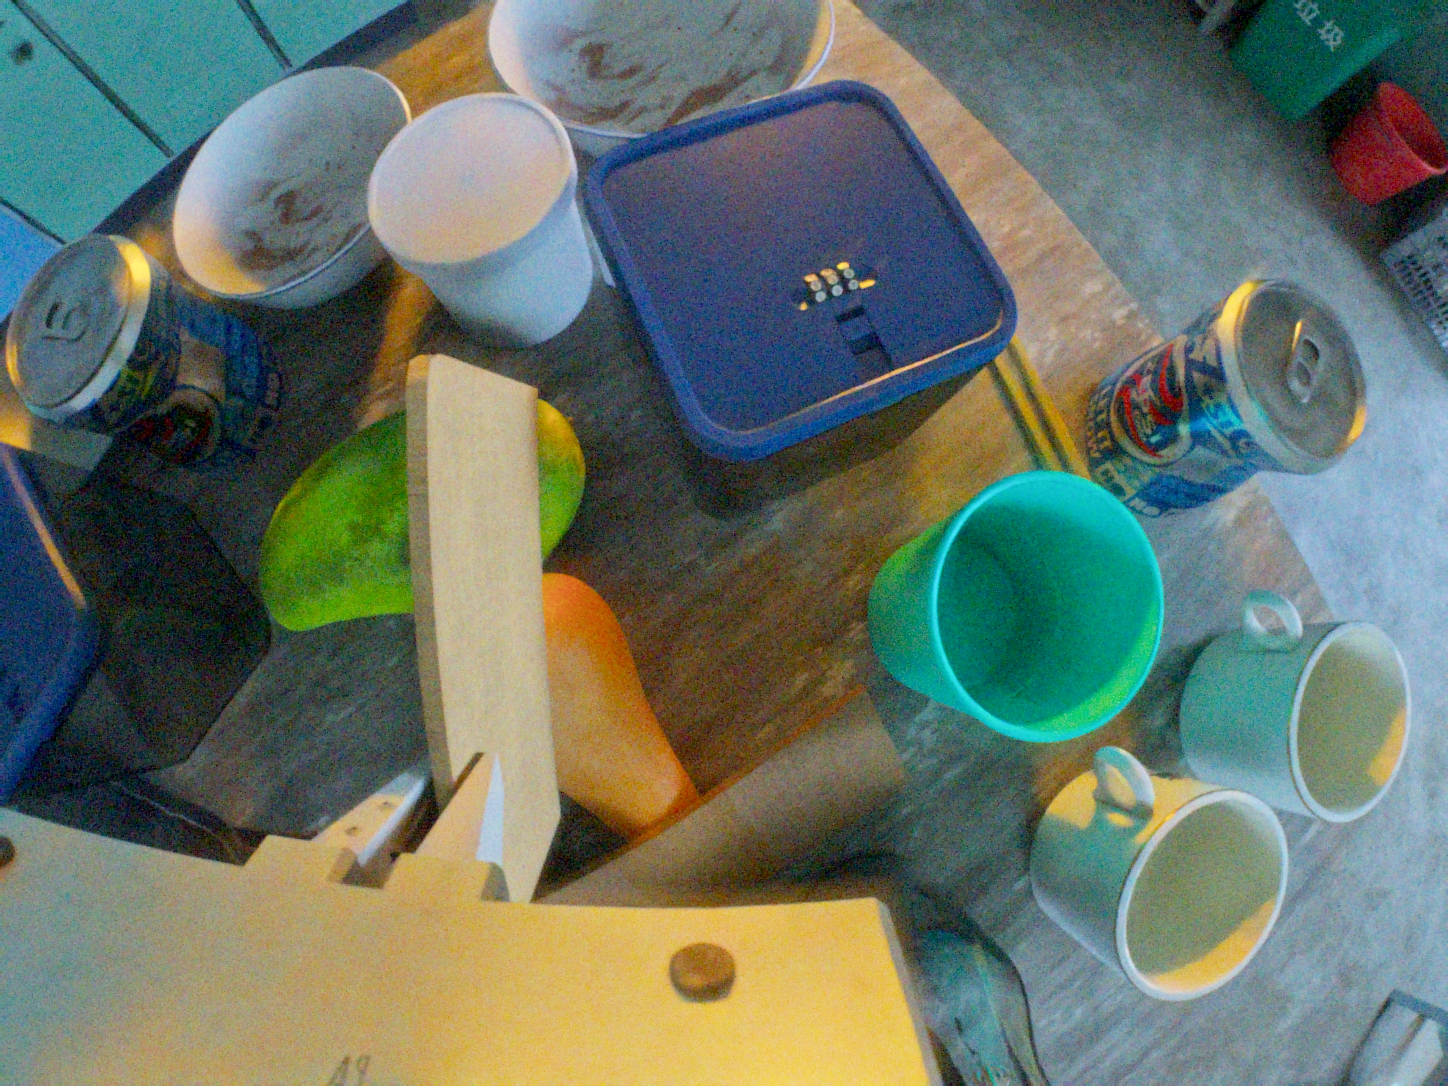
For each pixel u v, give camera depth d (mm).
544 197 216
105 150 876
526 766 165
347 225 297
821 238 186
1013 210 318
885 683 278
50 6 592
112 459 253
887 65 331
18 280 913
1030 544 251
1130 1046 252
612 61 316
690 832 233
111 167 913
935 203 190
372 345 292
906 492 291
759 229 185
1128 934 244
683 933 64
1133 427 253
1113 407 269
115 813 239
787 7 291
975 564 285
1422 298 1201
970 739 276
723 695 274
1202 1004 256
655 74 318
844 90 195
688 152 189
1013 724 192
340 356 290
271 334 291
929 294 184
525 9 275
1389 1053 807
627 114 313
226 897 60
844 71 328
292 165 289
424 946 59
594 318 298
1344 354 196
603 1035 51
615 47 315
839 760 250
